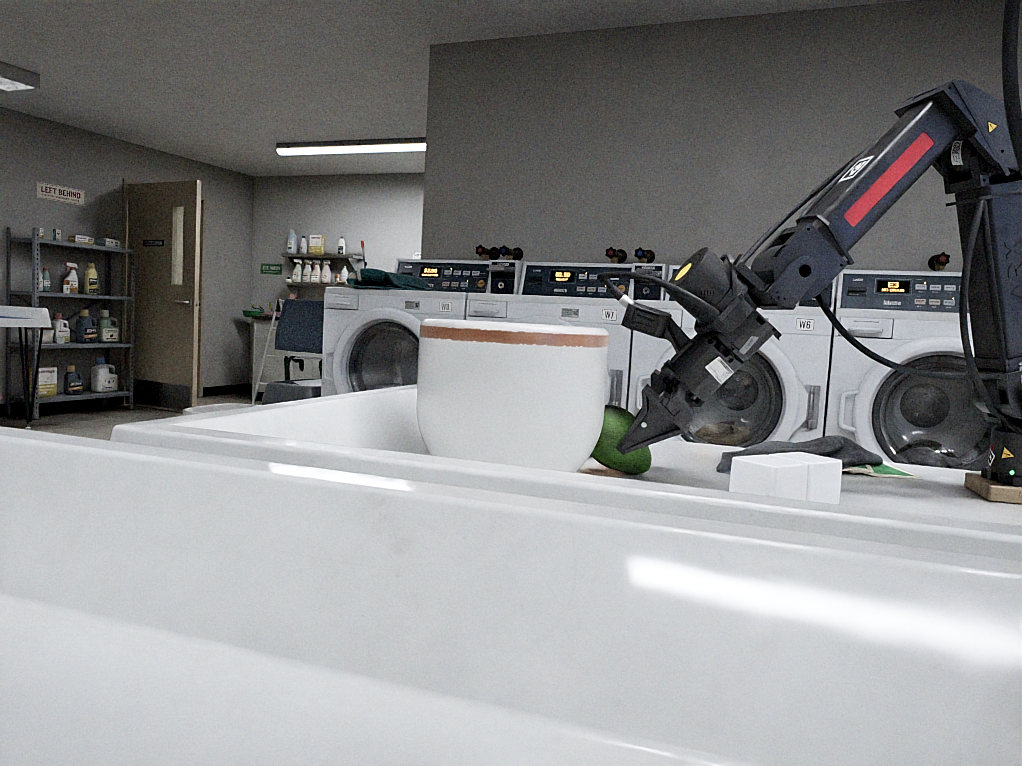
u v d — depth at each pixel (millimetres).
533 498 392
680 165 3716
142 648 379
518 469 465
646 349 2877
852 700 302
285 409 690
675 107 3710
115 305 7230
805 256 785
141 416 6702
